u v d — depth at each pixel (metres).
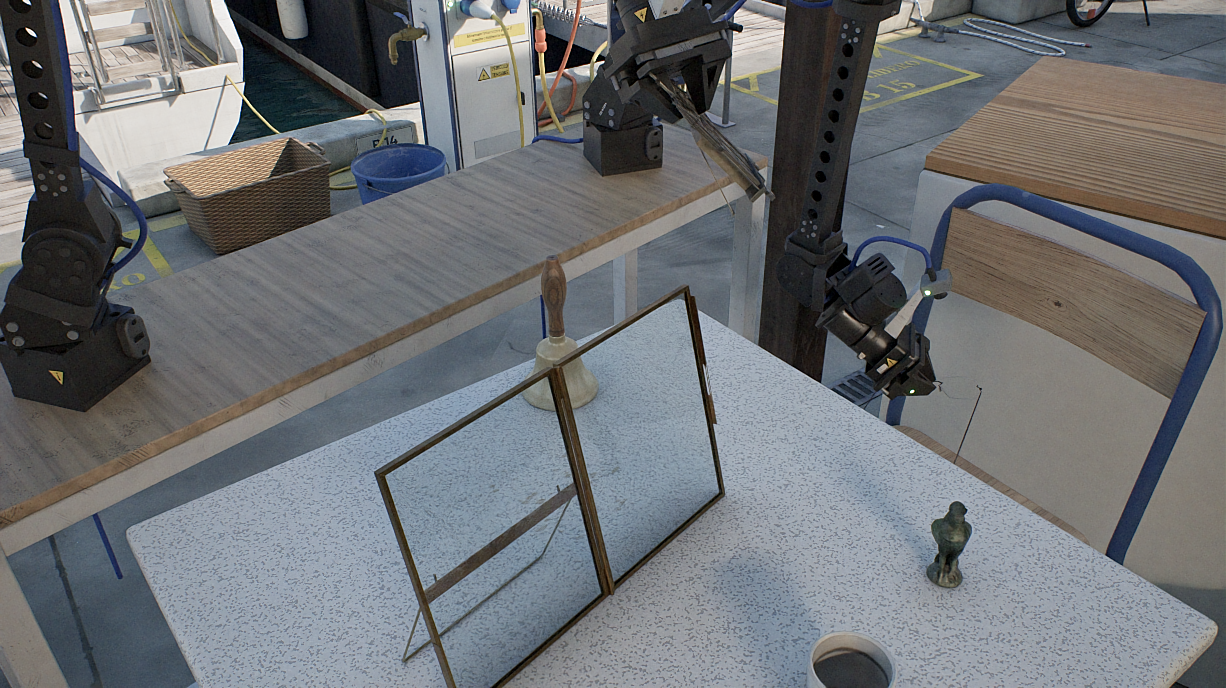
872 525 0.865
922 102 3.971
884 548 0.841
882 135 3.668
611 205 1.344
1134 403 1.427
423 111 3.235
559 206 1.343
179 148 4.394
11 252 2.933
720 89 4.131
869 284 1.221
